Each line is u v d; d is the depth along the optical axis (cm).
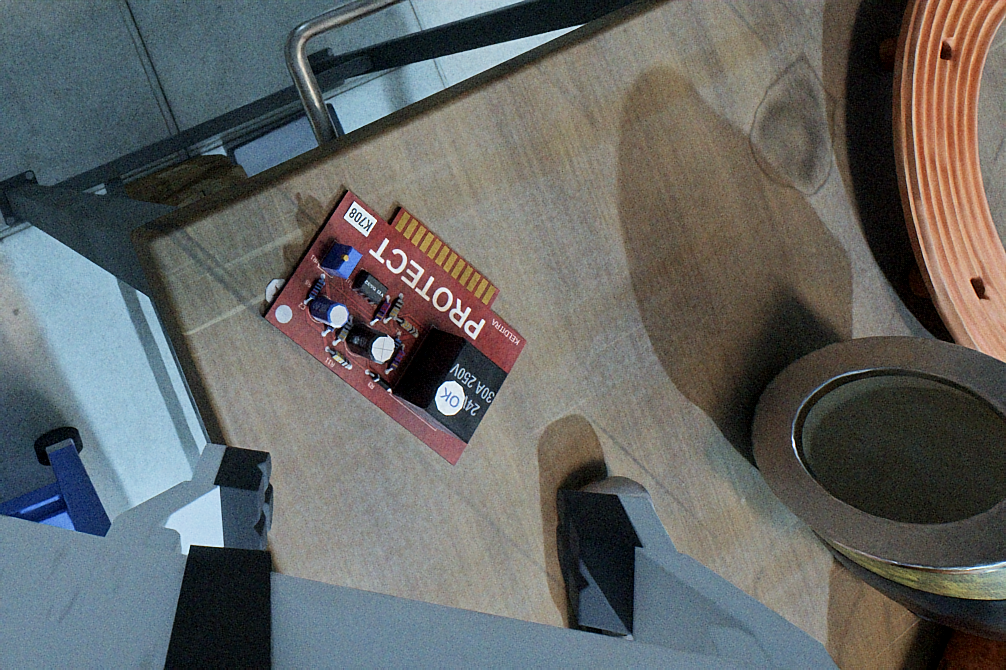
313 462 23.2
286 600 9.9
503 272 25.1
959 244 26.8
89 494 80.1
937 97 27.4
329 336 23.5
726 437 26.2
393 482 23.7
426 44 87.2
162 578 10.7
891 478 25.6
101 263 45.0
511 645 8.7
